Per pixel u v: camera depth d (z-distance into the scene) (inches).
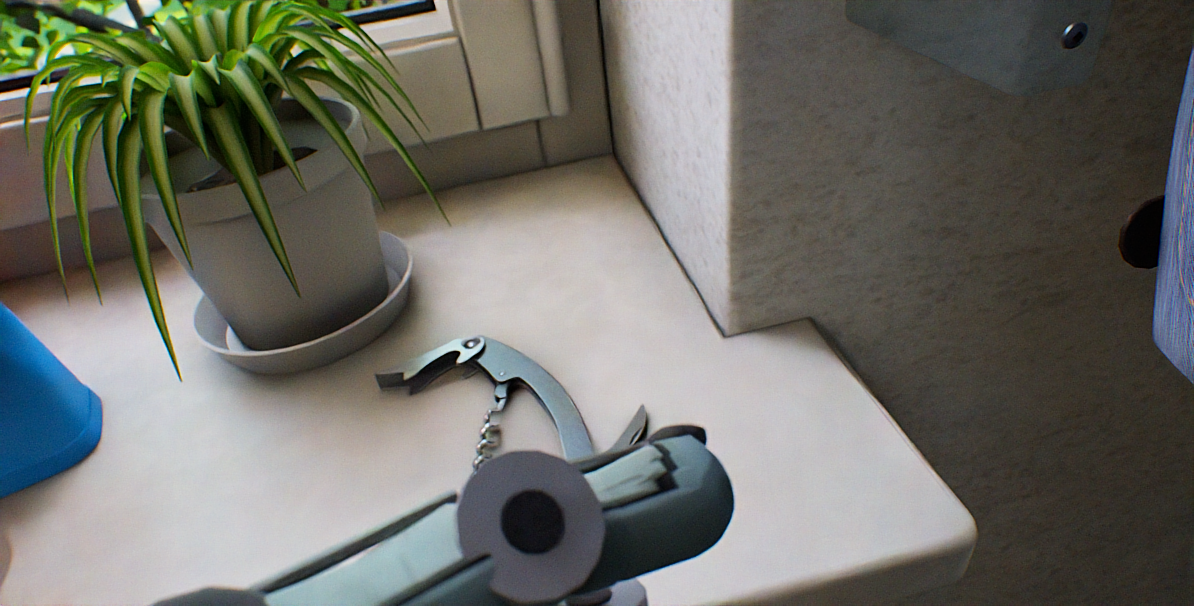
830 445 11.09
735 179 11.73
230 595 2.52
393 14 18.07
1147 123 12.79
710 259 13.81
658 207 17.29
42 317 17.66
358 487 11.68
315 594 2.61
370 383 13.83
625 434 11.59
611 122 20.92
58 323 17.31
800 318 13.91
